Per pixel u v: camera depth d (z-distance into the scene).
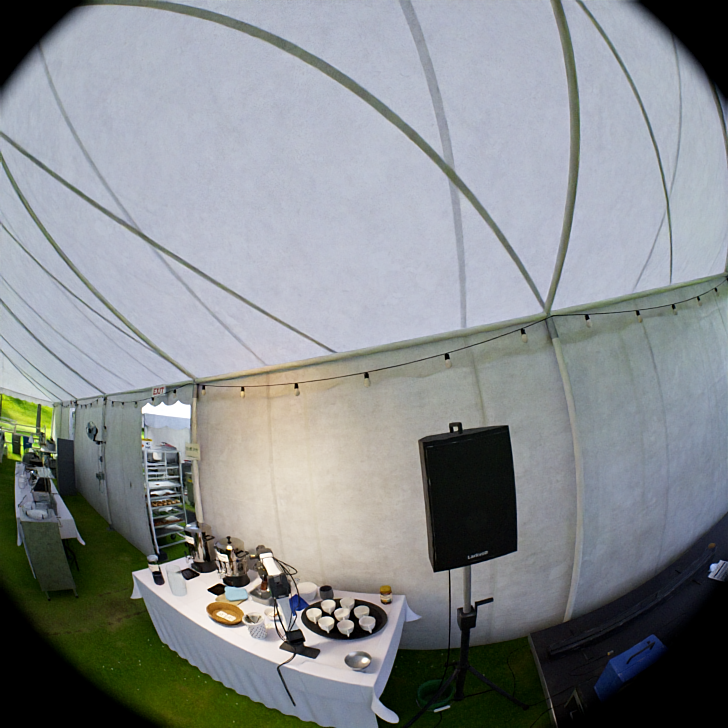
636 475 0.859
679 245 0.747
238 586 1.065
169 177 0.764
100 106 0.374
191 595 0.829
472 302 1.387
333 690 0.348
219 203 0.907
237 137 0.697
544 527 1.023
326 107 0.648
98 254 0.991
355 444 1.576
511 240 1.051
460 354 1.539
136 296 1.305
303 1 0.296
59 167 0.480
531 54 0.363
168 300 1.352
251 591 0.990
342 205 0.962
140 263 1.100
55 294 1.185
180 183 0.799
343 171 0.847
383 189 0.907
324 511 1.477
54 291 1.159
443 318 1.500
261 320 1.517
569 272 1.148
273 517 1.565
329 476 1.554
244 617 0.667
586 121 0.499
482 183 0.851
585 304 1.283
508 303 1.380
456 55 0.452
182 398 2.208
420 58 0.484
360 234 1.072
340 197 0.934
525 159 0.726
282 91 0.584
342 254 1.155
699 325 0.830
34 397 4.277
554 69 0.378
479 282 1.267
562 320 1.369
